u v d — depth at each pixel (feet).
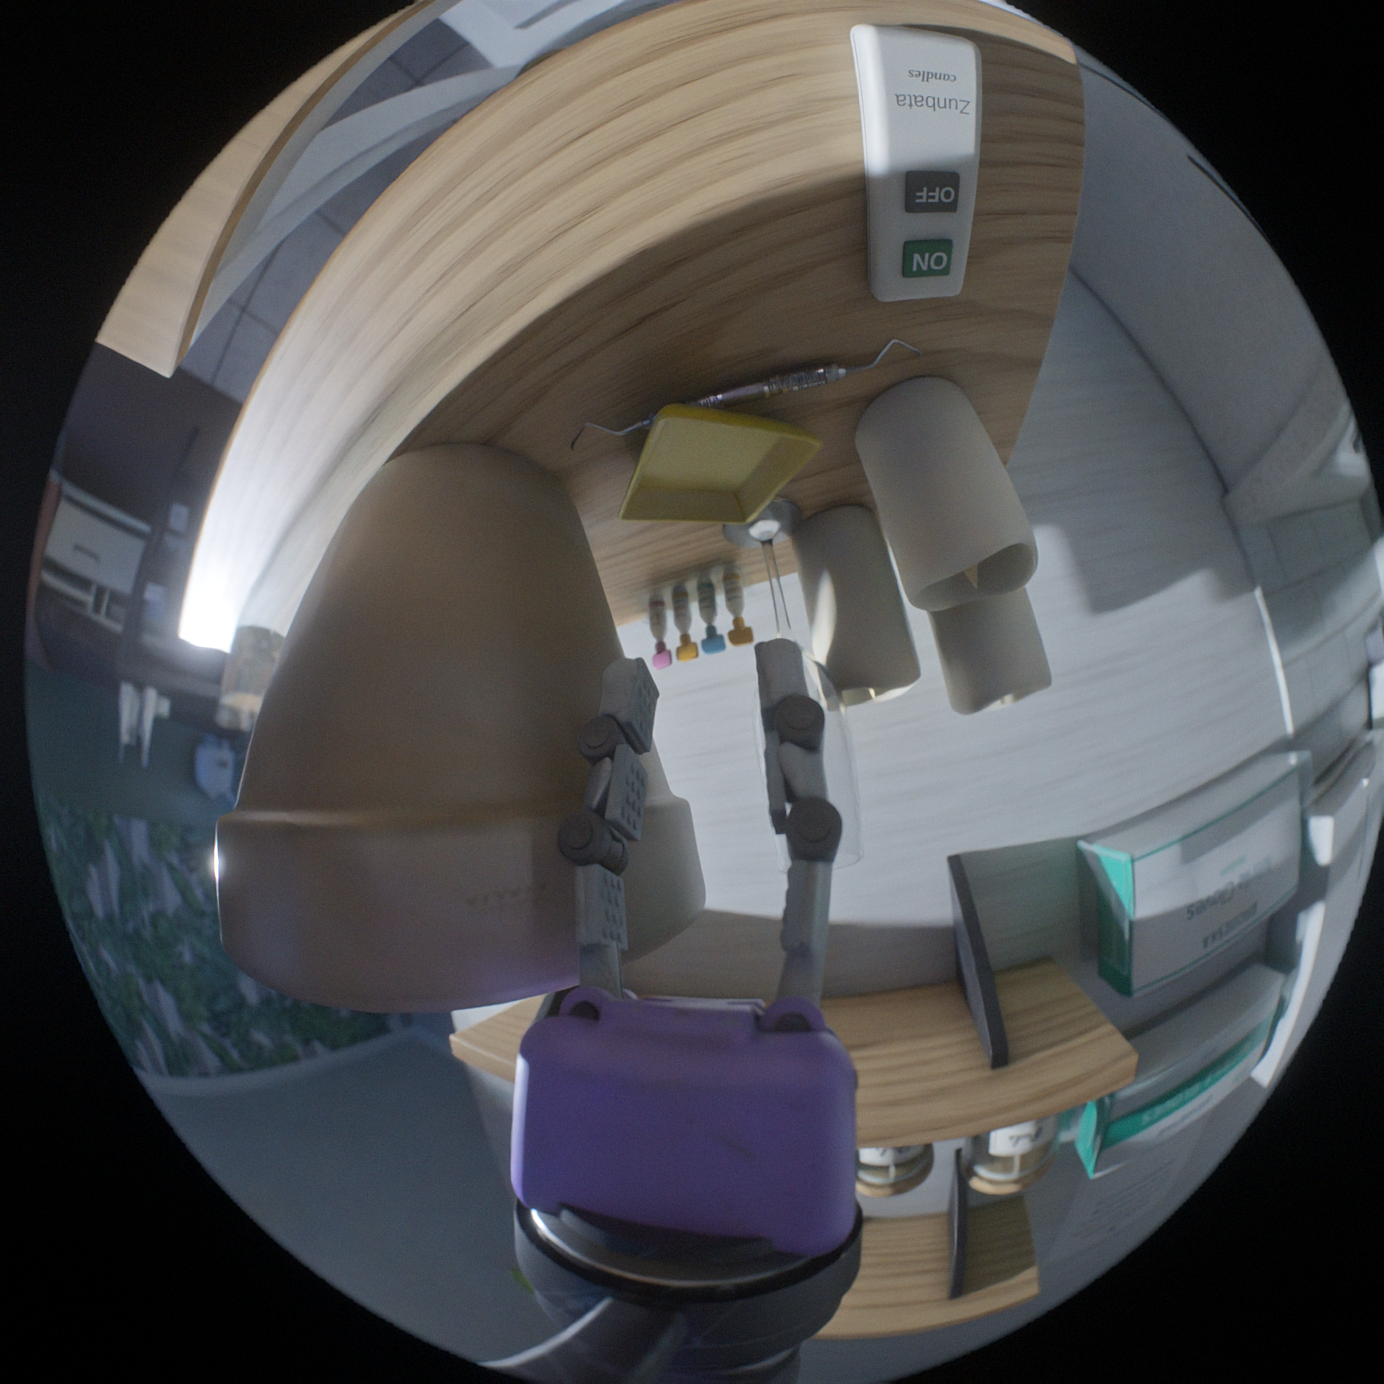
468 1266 1.401
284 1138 1.905
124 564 1.469
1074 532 1.001
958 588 0.683
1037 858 0.898
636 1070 0.172
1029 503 1.072
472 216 0.264
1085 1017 0.508
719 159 0.262
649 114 0.207
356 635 0.358
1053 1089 0.381
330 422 0.431
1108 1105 0.458
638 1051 0.182
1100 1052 0.393
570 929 0.328
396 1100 4.234
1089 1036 0.450
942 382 0.555
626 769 0.343
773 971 1.100
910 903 1.009
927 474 0.542
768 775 0.312
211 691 2.063
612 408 0.583
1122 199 0.507
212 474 2.295
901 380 0.573
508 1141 1.267
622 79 0.166
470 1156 3.438
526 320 0.410
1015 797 0.959
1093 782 0.871
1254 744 0.615
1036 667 0.670
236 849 0.225
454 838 0.295
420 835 0.281
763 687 0.360
